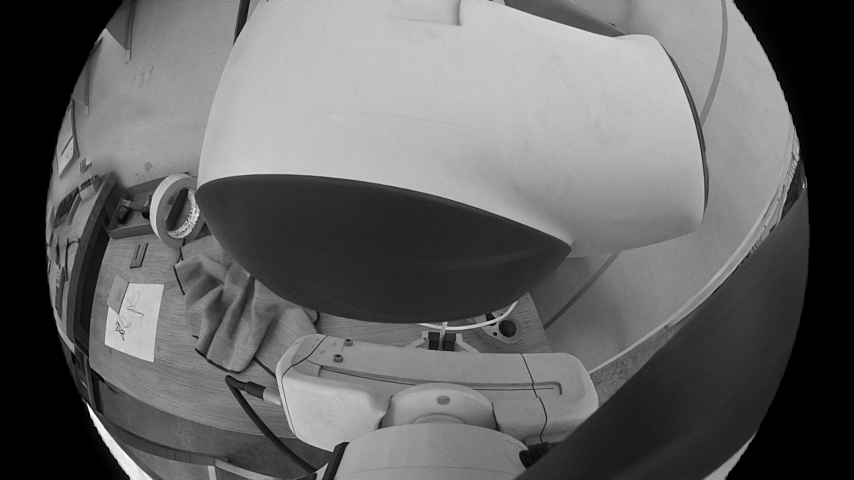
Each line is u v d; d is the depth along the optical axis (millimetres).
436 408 126
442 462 68
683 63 264
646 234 71
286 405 126
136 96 255
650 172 52
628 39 55
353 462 74
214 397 220
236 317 284
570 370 159
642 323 452
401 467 66
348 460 77
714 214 279
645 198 57
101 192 269
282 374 127
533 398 135
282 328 292
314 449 751
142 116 297
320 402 121
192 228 340
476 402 125
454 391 125
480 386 152
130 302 243
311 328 291
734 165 216
